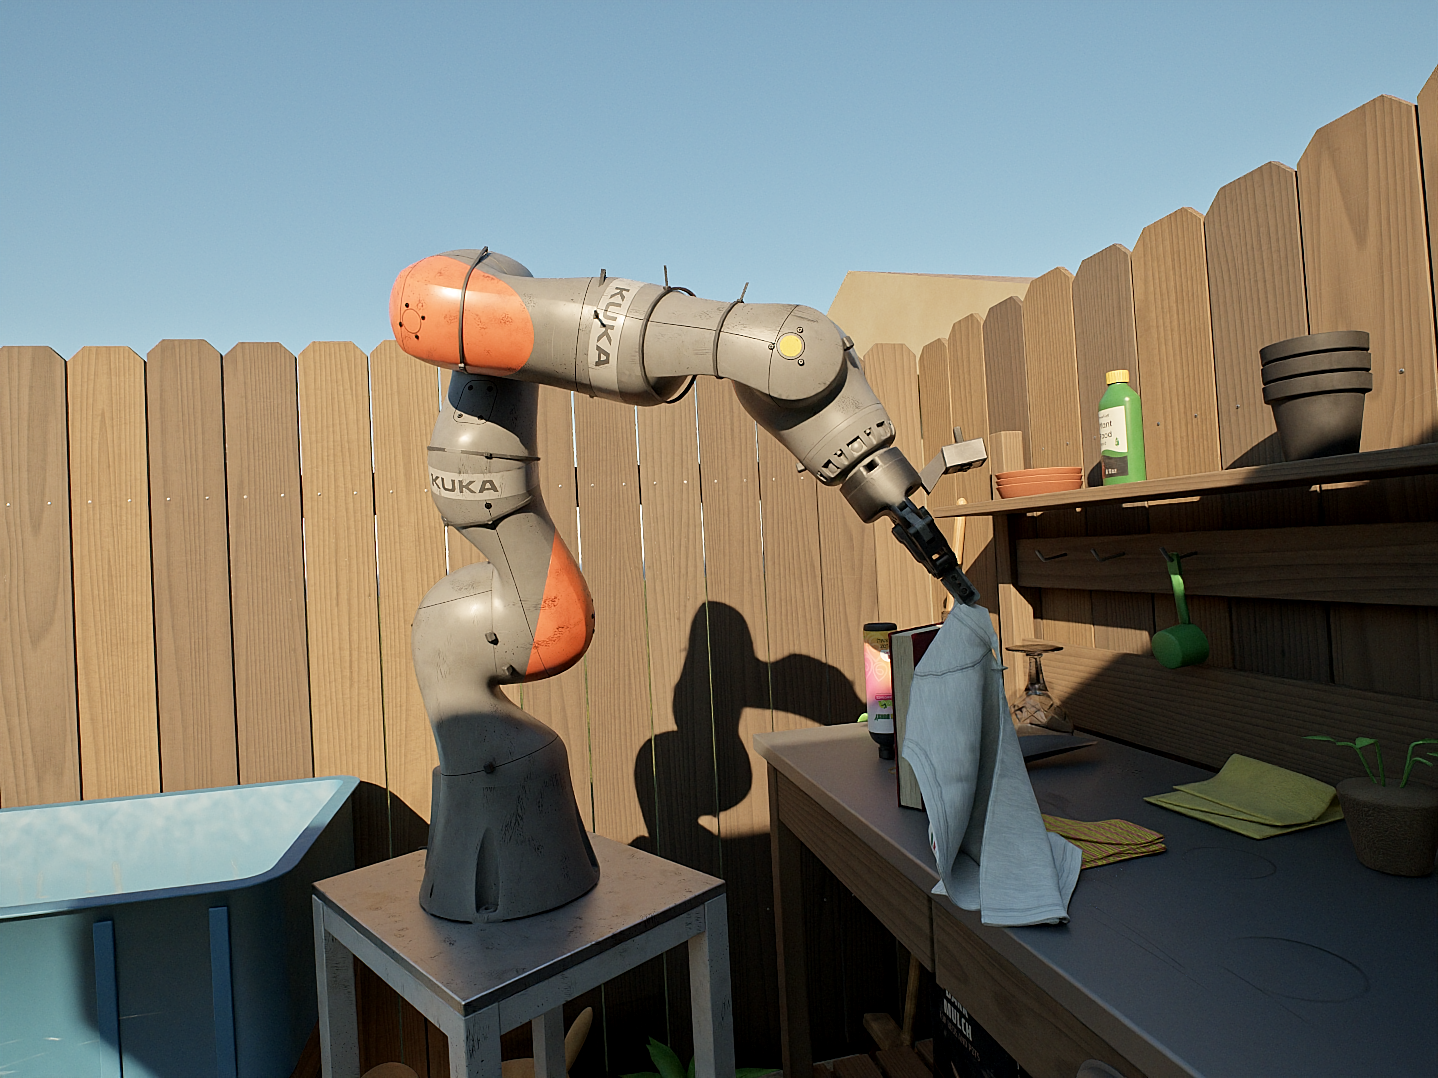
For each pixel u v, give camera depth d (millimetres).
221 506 1601
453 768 1021
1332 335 818
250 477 1615
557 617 1036
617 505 1785
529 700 1727
